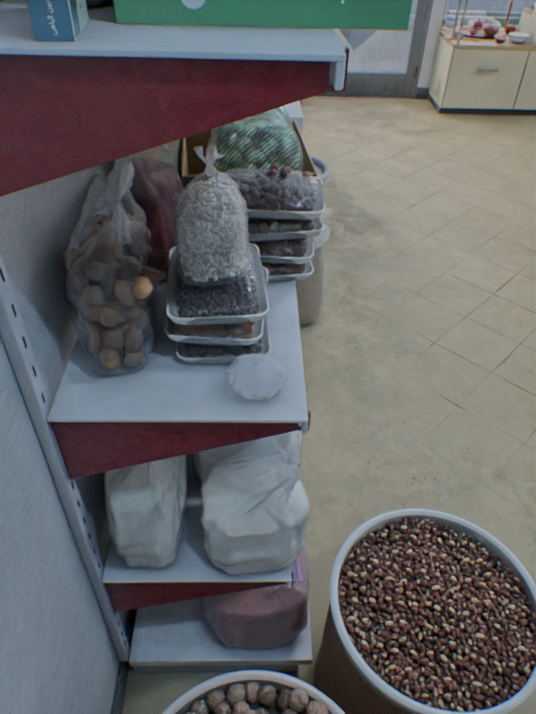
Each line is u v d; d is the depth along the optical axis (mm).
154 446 854
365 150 4080
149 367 882
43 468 844
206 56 496
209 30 556
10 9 609
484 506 1817
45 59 505
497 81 4519
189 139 1368
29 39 511
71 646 982
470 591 1125
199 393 841
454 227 3232
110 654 1258
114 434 835
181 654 1361
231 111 537
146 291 782
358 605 1119
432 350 2401
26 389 755
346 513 1785
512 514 1797
